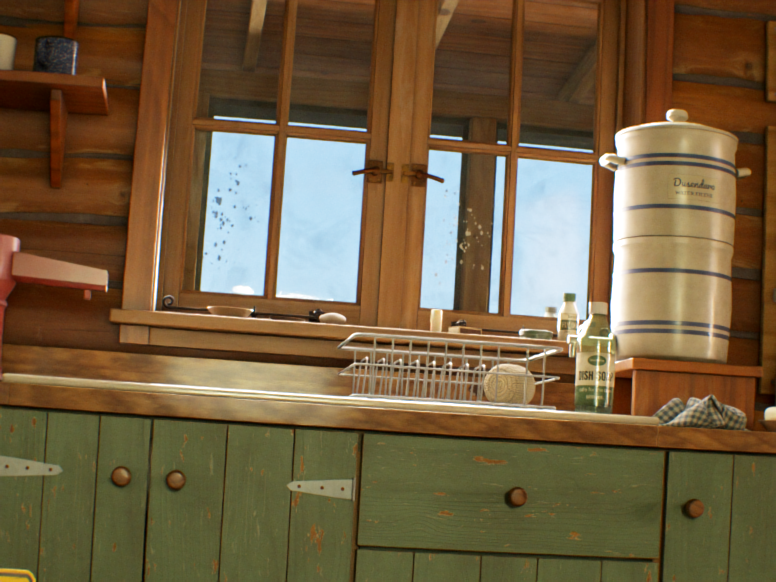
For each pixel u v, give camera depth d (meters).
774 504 2.481
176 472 2.302
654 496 2.450
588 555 2.424
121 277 2.941
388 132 3.198
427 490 2.393
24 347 2.870
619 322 2.814
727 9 3.197
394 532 2.379
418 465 2.395
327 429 2.398
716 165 2.791
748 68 3.185
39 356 2.873
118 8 2.988
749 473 2.479
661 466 2.456
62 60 2.761
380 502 2.380
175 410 2.333
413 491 2.389
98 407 2.315
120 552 2.309
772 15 3.213
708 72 3.176
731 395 2.743
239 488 2.347
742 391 2.747
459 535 2.394
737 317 3.127
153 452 2.332
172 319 2.890
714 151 2.793
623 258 2.825
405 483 2.389
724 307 2.789
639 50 3.169
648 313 2.763
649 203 2.784
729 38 3.184
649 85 3.123
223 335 2.939
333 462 2.374
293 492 2.360
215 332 2.938
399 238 3.178
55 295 2.916
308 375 2.951
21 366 2.866
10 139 2.931
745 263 3.143
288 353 2.956
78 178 2.939
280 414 2.358
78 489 2.308
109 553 2.306
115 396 2.321
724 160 2.806
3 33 2.748
